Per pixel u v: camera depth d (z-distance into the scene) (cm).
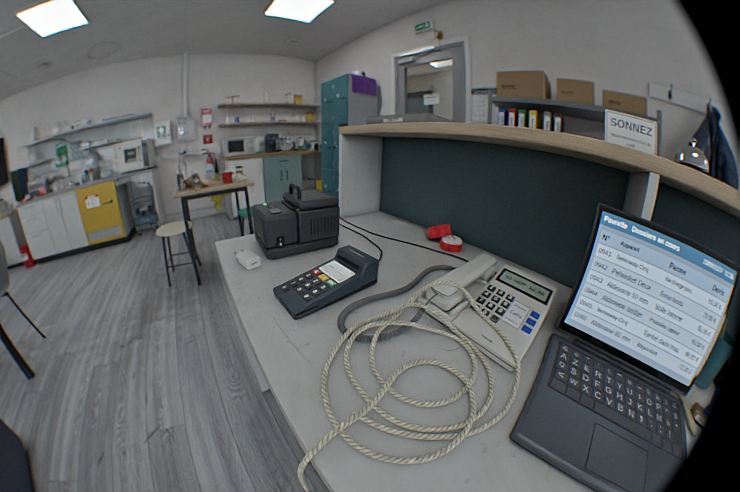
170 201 314.2
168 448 56.3
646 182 12.2
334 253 56.4
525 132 27.9
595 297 18.9
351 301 39.0
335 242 59.1
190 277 179.6
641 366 10.0
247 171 310.8
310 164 422.6
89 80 183.0
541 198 39.7
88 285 151.3
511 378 20.8
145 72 228.5
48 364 67.1
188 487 44.1
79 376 71.0
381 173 85.7
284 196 61.1
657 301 10.0
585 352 18.4
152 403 73.4
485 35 129.5
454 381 22.5
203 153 313.3
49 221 171.4
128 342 104.3
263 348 29.1
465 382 21.1
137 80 226.6
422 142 66.6
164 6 128.5
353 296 40.4
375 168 83.5
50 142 175.4
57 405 49.5
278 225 50.5
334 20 213.5
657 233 10.8
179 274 183.2
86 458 36.1
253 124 339.0
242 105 312.7
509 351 23.0
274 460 60.7
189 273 185.6
